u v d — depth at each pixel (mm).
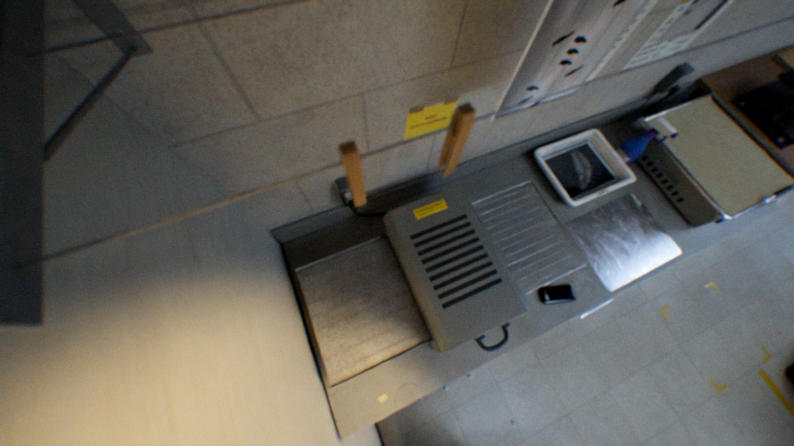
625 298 1888
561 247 1024
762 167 1059
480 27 532
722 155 1068
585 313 1067
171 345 324
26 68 187
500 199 1082
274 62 432
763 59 1327
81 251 261
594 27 404
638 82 1046
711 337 1828
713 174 1033
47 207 246
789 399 1720
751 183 1029
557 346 1750
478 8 494
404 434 1537
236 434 376
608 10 385
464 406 1602
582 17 376
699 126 1116
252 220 779
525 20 561
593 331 1797
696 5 460
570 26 382
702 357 1779
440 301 718
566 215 1074
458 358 869
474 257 767
